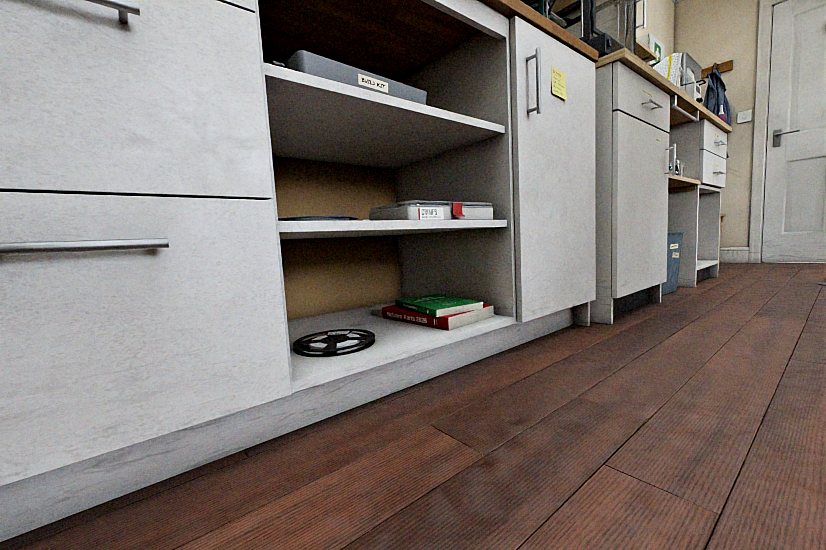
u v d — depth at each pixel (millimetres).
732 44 2930
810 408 622
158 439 512
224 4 479
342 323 998
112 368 422
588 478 476
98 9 400
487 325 893
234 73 490
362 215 1226
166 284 452
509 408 679
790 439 537
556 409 667
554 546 374
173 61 446
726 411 627
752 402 654
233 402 508
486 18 839
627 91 1202
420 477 495
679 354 922
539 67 886
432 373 849
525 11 887
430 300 1005
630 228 1272
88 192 407
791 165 2752
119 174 418
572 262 1112
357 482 491
